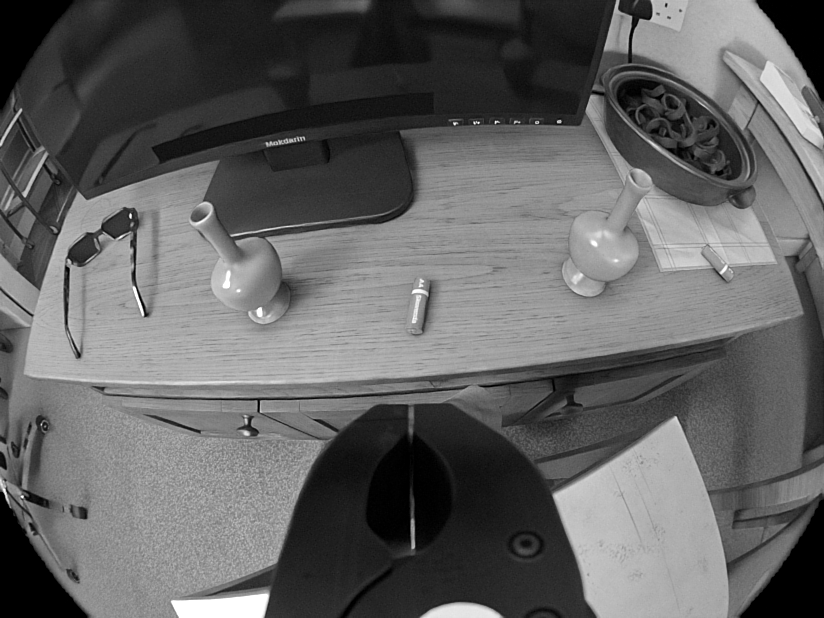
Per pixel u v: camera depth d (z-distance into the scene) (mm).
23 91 164
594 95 484
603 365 497
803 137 282
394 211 382
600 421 852
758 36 311
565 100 332
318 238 386
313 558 66
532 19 251
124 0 162
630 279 349
